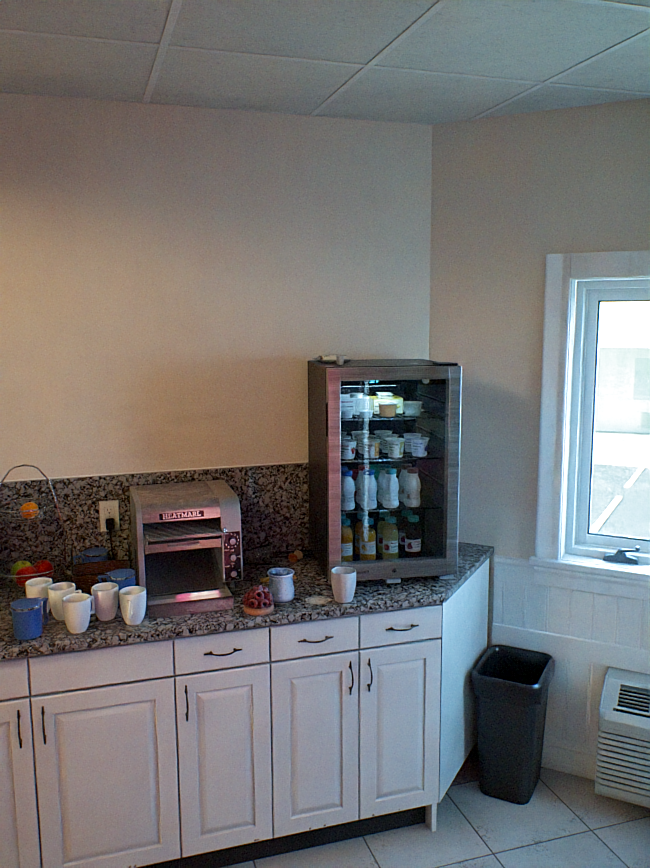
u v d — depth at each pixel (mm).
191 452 2945
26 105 2607
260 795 2540
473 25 2012
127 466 2879
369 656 2591
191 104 2747
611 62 2314
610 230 2806
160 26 2007
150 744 2403
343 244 3011
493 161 2963
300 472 3070
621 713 2795
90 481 2827
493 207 2986
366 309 3078
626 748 2795
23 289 2685
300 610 2488
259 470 3017
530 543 3099
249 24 1997
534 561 3062
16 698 2272
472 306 3077
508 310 3014
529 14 1941
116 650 2326
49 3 1857
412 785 2716
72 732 2321
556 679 3121
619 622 2975
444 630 2686
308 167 2927
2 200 2626
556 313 2918
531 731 2876
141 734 2388
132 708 2369
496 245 3001
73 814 2358
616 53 2234
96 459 2841
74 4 1863
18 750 2279
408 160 3043
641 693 2911
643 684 2864
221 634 2421
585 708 3082
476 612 3040
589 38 2111
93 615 2456
